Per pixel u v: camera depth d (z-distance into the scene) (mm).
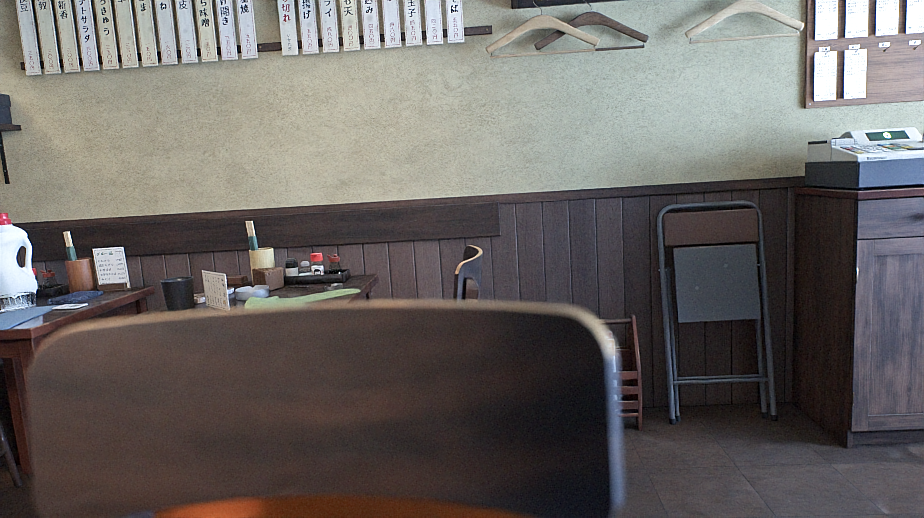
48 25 2502
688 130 2439
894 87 2356
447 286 2590
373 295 2614
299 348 473
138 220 2620
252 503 1022
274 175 2564
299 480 474
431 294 2599
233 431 473
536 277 2561
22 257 2683
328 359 471
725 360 2565
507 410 431
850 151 2090
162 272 2655
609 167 2478
